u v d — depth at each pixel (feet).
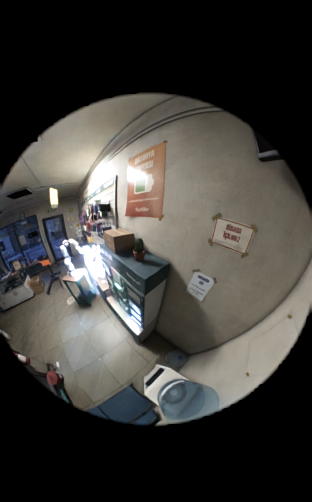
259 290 0.906
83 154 1.763
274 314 0.592
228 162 0.635
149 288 1.843
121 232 2.475
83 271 5.185
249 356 0.535
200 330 2.167
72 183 4.375
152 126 0.848
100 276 4.699
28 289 3.781
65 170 2.364
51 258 9.037
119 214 2.985
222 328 1.605
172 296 2.542
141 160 1.564
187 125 0.539
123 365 2.742
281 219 0.425
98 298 6.473
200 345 2.363
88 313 5.128
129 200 2.379
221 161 0.695
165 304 2.918
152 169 1.525
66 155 1.352
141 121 0.749
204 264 1.608
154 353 3.507
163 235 2.055
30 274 6.074
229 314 1.424
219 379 0.624
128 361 2.984
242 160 0.469
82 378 1.453
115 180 2.423
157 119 0.639
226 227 1.123
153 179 1.630
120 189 2.491
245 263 1.048
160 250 2.276
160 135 0.944
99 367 2.335
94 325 4.483
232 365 0.708
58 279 7.277
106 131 0.959
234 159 0.543
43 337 2.259
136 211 2.347
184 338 2.892
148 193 1.873
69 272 4.470
